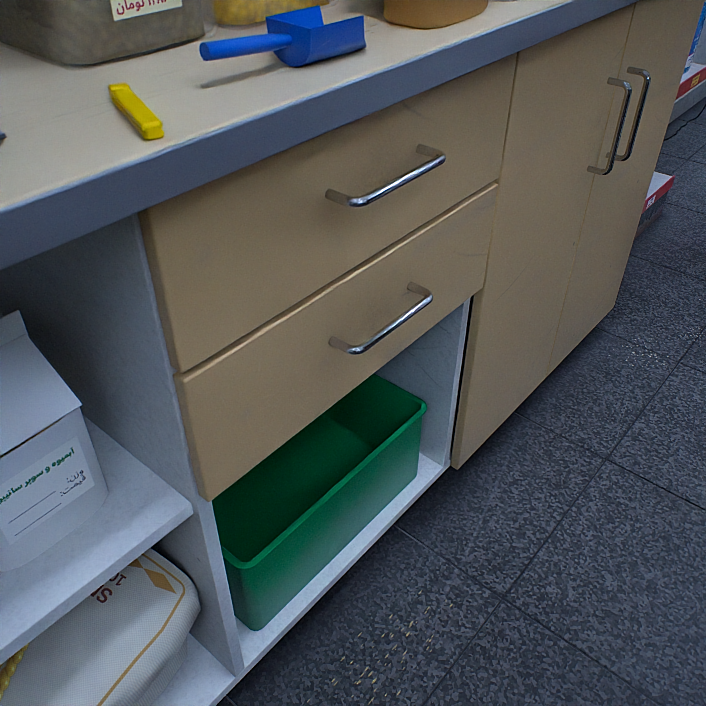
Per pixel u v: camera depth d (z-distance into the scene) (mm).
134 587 784
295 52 561
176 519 694
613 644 1058
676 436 1409
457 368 1083
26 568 641
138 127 450
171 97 511
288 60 571
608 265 1447
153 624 767
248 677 1017
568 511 1261
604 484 1309
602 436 1409
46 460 608
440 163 673
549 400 1494
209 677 927
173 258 510
